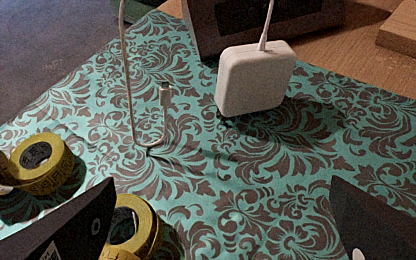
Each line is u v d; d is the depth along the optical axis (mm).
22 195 264
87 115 309
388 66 300
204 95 306
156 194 249
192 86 315
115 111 307
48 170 251
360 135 258
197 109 296
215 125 282
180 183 252
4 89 1711
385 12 347
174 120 292
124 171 265
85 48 1840
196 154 267
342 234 113
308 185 238
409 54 303
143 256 215
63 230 92
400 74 293
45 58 1830
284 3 316
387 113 268
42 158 284
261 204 234
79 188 261
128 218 240
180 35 366
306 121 273
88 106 316
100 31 1922
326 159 249
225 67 238
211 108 295
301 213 226
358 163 244
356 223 103
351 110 274
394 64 301
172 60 341
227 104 257
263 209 232
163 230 228
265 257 211
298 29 327
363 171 240
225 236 223
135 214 232
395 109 269
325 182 238
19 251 80
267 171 249
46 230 89
